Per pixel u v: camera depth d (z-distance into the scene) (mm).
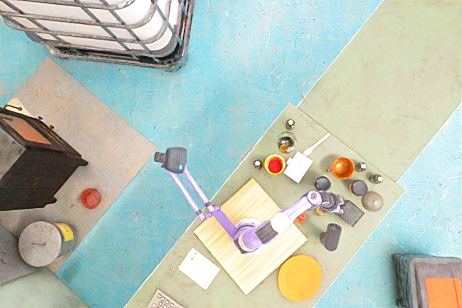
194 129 2701
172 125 2719
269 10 2743
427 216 2491
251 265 1618
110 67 2811
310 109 1694
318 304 2495
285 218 1223
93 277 2654
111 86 2795
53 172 2404
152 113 2743
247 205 1647
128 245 2655
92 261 2667
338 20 2687
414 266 2043
